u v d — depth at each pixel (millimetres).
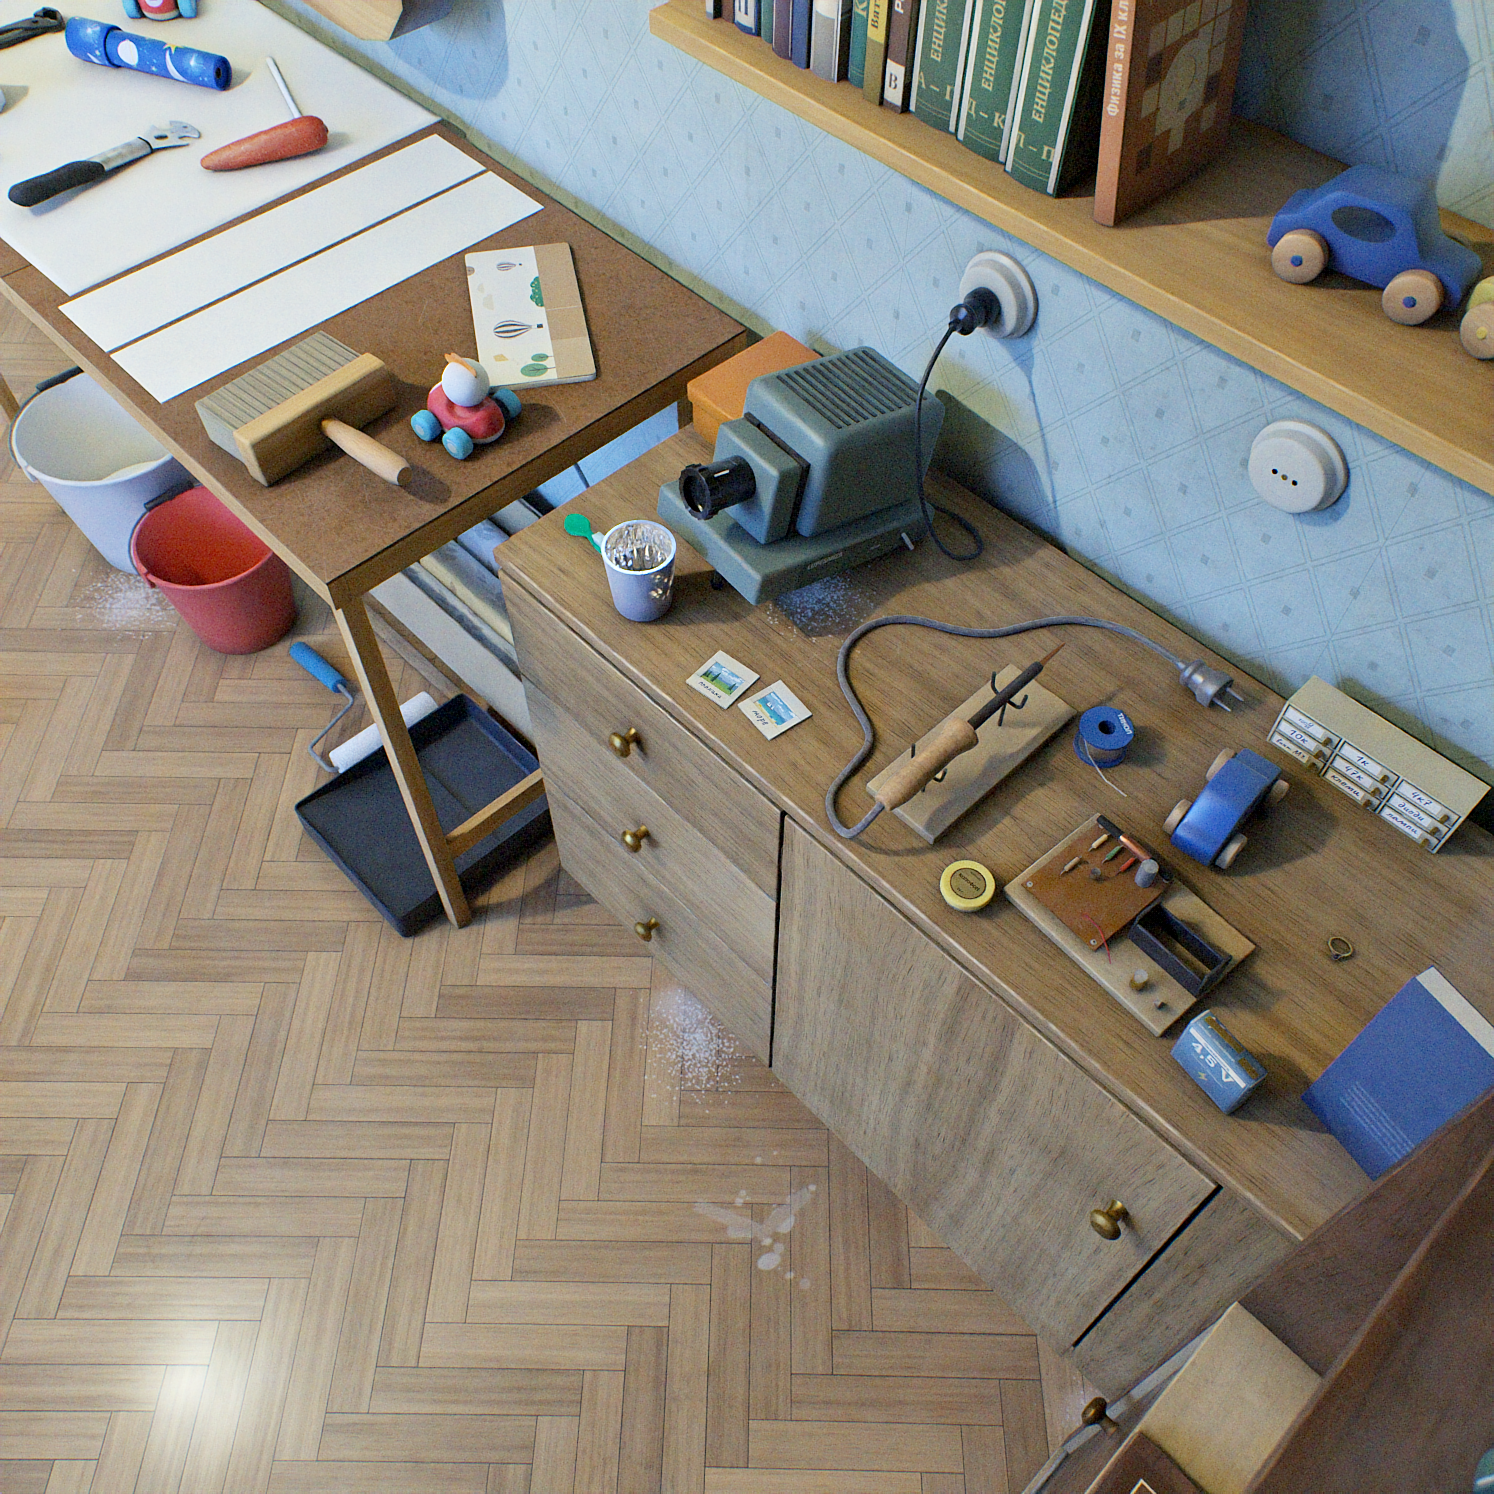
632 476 1425
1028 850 1157
